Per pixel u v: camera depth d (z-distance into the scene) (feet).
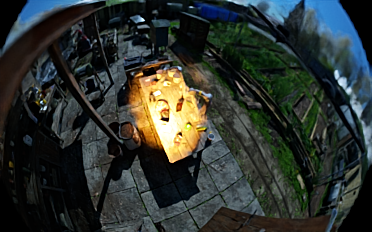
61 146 5.689
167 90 6.370
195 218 4.922
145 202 5.179
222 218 4.095
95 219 3.770
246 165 6.956
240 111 9.546
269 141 8.112
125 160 6.363
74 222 2.973
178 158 4.447
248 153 7.492
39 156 2.932
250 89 11.131
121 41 15.368
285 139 8.445
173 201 5.420
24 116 2.775
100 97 8.733
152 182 5.901
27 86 3.101
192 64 12.611
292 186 5.853
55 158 4.476
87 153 6.061
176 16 27.025
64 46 9.258
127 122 6.165
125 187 5.465
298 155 7.131
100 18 19.090
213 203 5.491
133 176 5.918
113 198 4.927
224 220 3.817
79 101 2.947
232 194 5.822
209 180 6.293
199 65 12.646
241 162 7.025
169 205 5.261
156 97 6.014
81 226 3.031
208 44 16.459
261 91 11.254
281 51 26.145
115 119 7.803
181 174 6.369
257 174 6.602
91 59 12.131
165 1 23.315
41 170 2.873
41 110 4.317
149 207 5.045
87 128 7.030
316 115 11.240
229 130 8.375
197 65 12.597
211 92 10.336
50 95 5.140
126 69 7.953
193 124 5.373
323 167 6.520
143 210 4.879
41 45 0.440
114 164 6.094
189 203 5.433
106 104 8.412
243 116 9.283
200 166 6.746
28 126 3.113
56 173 4.223
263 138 8.274
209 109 9.274
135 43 14.885
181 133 5.063
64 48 9.356
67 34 9.402
